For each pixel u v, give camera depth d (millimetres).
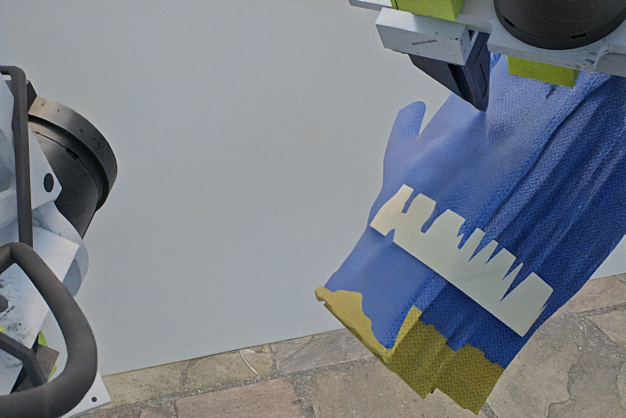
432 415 691
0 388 261
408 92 738
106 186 346
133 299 751
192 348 786
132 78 675
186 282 758
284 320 799
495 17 352
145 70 675
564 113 413
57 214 302
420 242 435
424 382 431
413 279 428
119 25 656
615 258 867
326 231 772
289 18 687
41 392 137
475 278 419
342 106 728
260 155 727
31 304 280
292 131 726
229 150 719
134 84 677
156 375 770
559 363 744
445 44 385
